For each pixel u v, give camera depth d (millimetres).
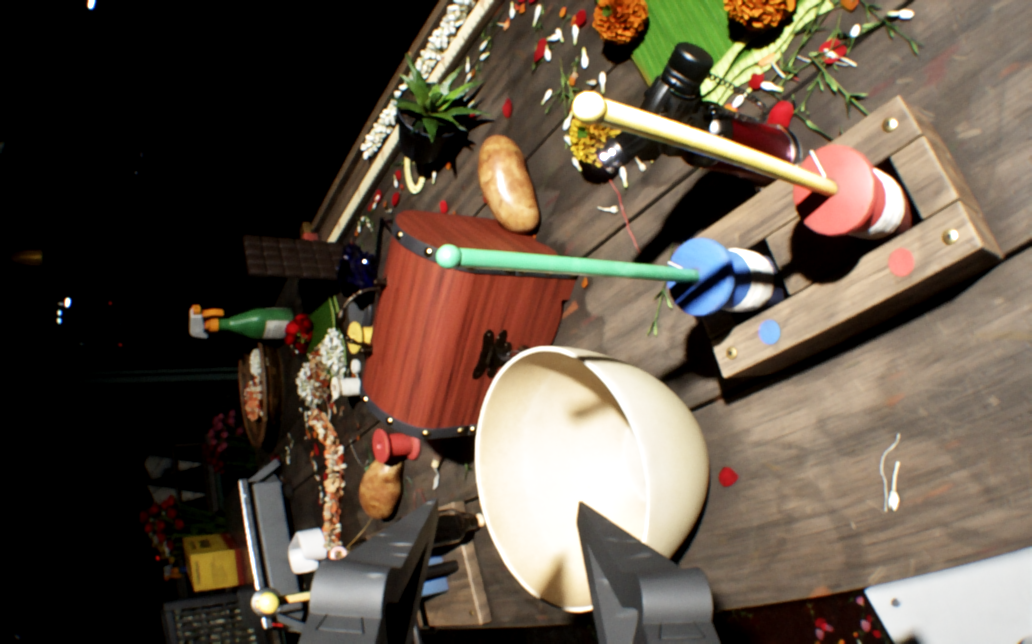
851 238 292
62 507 12086
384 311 549
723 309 335
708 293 308
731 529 425
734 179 420
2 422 6202
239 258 3180
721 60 414
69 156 7931
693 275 308
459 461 742
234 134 5428
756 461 409
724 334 360
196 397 7831
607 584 198
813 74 361
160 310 6108
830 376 364
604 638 184
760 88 397
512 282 527
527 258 248
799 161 373
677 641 144
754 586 406
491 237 568
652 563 177
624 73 506
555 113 584
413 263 511
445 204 755
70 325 9636
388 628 183
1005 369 271
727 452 430
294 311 1321
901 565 317
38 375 1387
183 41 3467
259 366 1451
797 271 319
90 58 6204
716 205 435
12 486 6323
